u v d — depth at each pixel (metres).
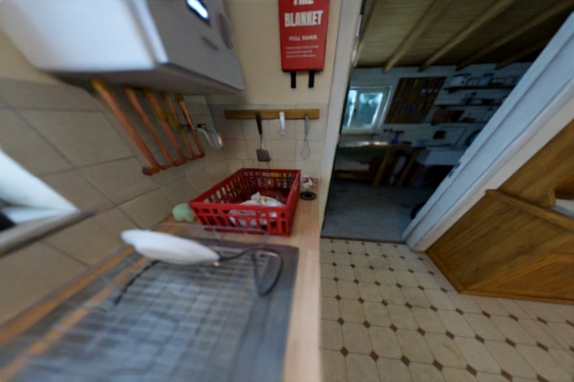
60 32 0.269
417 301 1.052
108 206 0.448
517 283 0.941
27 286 0.328
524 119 0.734
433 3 1.204
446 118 2.289
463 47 1.692
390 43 1.650
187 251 0.311
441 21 1.366
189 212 0.591
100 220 0.433
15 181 0.342
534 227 0.758
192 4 0.337
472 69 2.017
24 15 0.260
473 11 1.265
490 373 0.754
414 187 2.800
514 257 0.821
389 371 0.761
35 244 0.333
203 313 0.323
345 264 1.322
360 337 0.880
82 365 0.255
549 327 0.918
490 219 0.945
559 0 1.164
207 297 0.335
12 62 0.295
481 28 1.434
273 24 0.602
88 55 0.287
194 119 0.733
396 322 0.944
